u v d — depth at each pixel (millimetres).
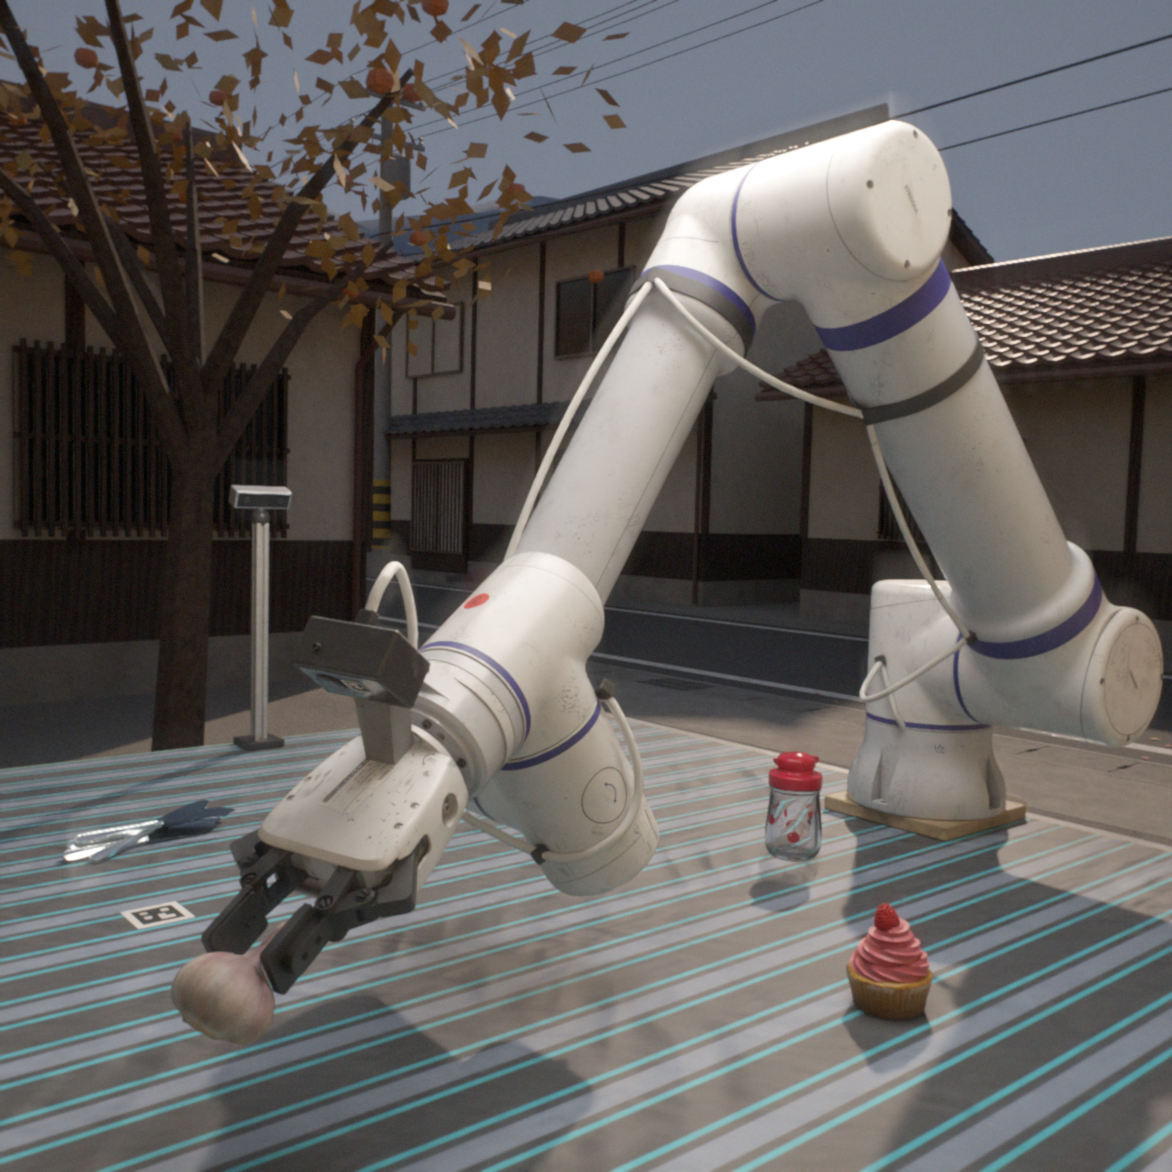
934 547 1201
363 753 728
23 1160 652
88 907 1057
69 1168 645
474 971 934
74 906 1058
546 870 884
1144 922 1091
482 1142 683
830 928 1053
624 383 1054
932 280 1021
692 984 920
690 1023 849
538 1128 700
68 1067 759
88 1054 778
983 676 1308
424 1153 670
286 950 617
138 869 1169
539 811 842
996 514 1133
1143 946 1029
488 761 745
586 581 862
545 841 858
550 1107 725
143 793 1471
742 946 1004
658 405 1046
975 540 1153
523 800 843
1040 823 1440
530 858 1240
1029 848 1328
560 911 1079
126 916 1036
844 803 1458
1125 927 1076
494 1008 866
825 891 1157
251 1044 798
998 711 1316
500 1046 805
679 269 1071
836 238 968
